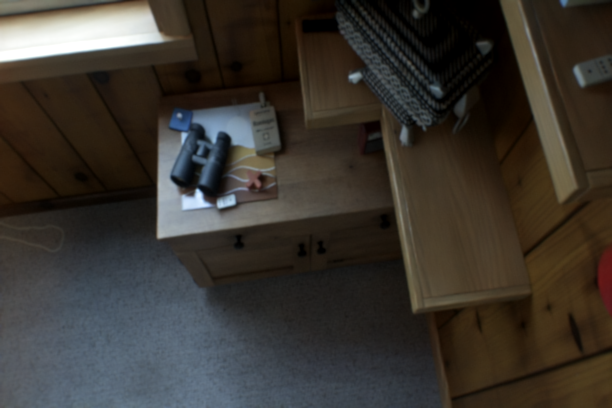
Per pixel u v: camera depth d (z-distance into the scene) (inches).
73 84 48.84
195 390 61.02
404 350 62.33
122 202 69.84
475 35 34.28
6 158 58.10
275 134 48.52
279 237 51.27
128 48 44.24
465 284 36.17
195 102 51.20
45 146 57.12
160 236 46.16
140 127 56.34
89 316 64.37
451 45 33.69
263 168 48.35
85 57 44.51
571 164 19.87
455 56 33.50
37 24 44.89
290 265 61.08
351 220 49.86
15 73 45.74
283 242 52.75
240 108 50.76
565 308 31.83
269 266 60.30
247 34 45.95
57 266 66.74
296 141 49.49
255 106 50.82
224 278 60.88
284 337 63.04
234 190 47.56
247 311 64.25
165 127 50.21
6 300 65.23
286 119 50.39
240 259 56.64
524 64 22.75
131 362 62.30
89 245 67.71
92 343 63.18
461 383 53.67
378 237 56.46
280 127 50.07
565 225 31.02
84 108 52.22
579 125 20.49
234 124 50.11
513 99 36.42
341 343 62.69
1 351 62.98
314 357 62.14
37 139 55.76
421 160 39.71
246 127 49.98
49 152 58.26
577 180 19.62
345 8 35.91
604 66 21.09
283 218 46.62
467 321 50.04
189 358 62.34
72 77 47.98
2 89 48.06
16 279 66.20
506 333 41.09
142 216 69.07
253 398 60.59
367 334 63.05
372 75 40.79
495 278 36.30
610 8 22.56
